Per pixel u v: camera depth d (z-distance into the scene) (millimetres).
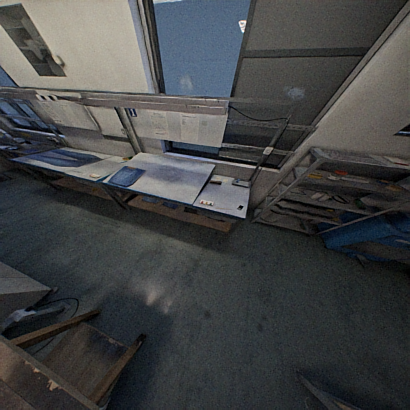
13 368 459
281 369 863
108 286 1190
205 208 1123
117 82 1149
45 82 1375
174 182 1348
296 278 1321
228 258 1456
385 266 1467
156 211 1768
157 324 1006
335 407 622
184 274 1302
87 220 1797
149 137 1497
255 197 1850
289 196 1272
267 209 1517
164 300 1127
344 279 1335
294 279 1312
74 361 741
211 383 807
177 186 1310
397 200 1240
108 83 1180
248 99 923
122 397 756
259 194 1772
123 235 1631
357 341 983
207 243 1596
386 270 1431
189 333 975
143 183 1355
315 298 1191
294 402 769
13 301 854
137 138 1560
